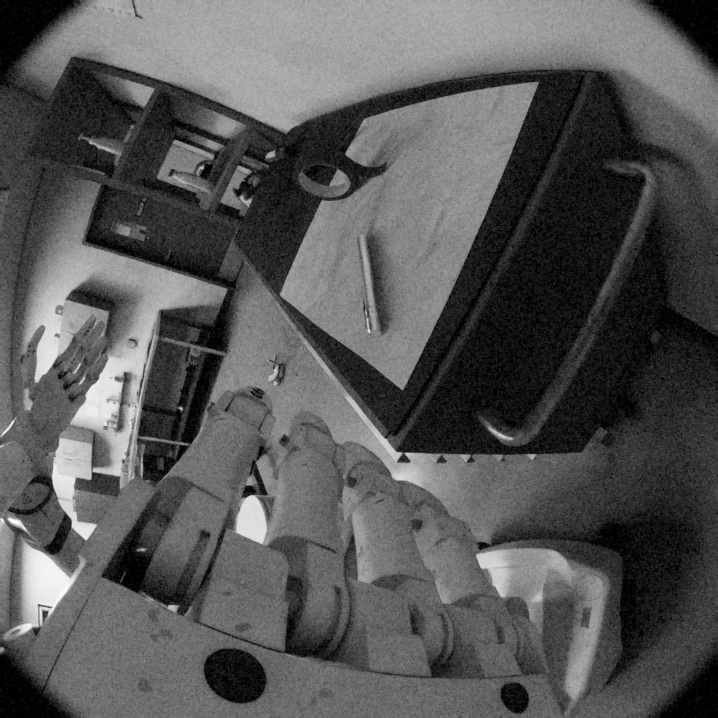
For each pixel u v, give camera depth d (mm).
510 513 1036
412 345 327
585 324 268
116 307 3507
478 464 1187
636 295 475
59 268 2865
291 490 62
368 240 424
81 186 2581
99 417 3992
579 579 516
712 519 507
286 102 801
